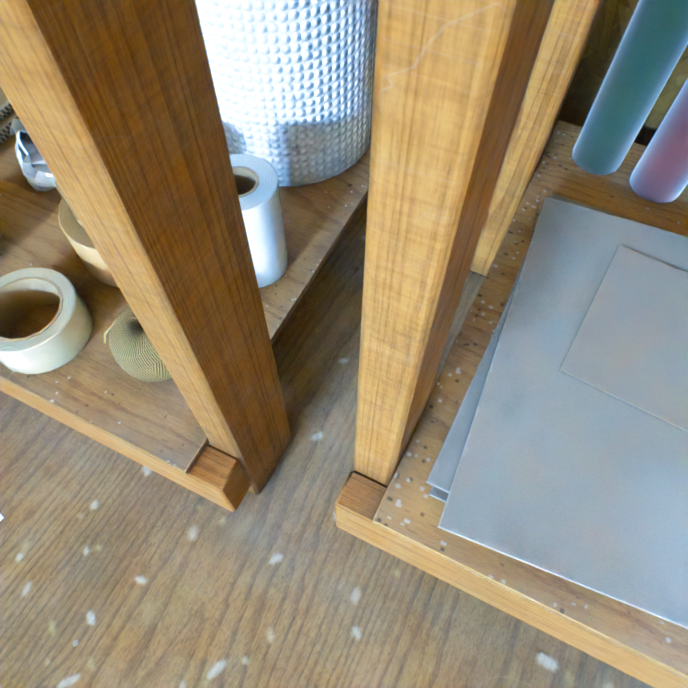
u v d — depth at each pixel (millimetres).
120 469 721
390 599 646
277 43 570
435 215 214
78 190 263
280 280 667
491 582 476
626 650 457
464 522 470
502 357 546
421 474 513
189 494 705
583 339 554
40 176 706
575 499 479
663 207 668
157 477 716
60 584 655
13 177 750
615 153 666
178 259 324
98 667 614
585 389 529
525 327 562
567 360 542
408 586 653
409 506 499
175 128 275
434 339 331
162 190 285
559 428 510
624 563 454
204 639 627
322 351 804
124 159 252
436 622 635
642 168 659
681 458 496
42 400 609
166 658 618
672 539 463
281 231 617
